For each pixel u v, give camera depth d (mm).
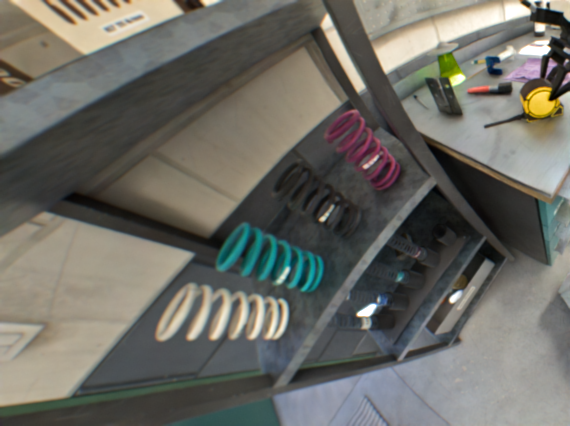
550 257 717
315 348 275
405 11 391
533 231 515
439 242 582
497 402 514
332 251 220
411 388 490
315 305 150
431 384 530
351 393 363
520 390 565
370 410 335
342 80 313
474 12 630
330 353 328
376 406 364
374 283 467
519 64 625
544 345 726
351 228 245
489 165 327
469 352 681
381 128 459
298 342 100
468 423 418
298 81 223
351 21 122
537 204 370
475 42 692
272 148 201
